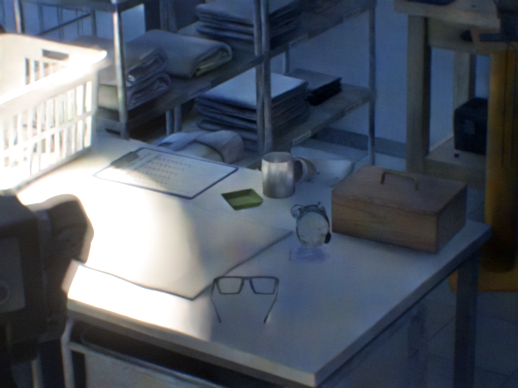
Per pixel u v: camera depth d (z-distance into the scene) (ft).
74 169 12.423
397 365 11.053
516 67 15.918
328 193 11.797
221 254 10.782
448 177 18.180
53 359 11.497
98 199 11.786
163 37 15.498
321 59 20.591
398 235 10.806
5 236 8.302
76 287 10.377
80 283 10.434
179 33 16.396
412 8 17.342
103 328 11.218
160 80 14.504
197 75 14.923
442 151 18.426
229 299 10.144
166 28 16.192
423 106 17.955
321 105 17.508
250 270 10.552
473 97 18.618
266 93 15.887
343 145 20.863
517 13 15.825
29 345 8.669
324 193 11.799
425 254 10.711
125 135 13.865
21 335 8.582
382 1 19.674
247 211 11.515
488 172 16.537
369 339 9.741
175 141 15.987
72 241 8.722
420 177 11.146
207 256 10.757
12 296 8.456
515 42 15.846
